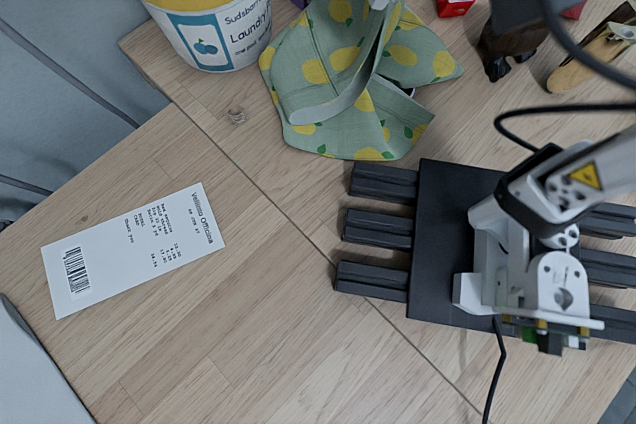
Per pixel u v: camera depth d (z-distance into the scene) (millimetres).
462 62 377
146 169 337
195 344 291
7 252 313
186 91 364
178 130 350
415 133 340
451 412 276
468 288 255
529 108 145
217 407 277
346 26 336
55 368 282
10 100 349
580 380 284
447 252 278
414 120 340
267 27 351
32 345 285
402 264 311
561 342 190
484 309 251
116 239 316
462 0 393
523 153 344
